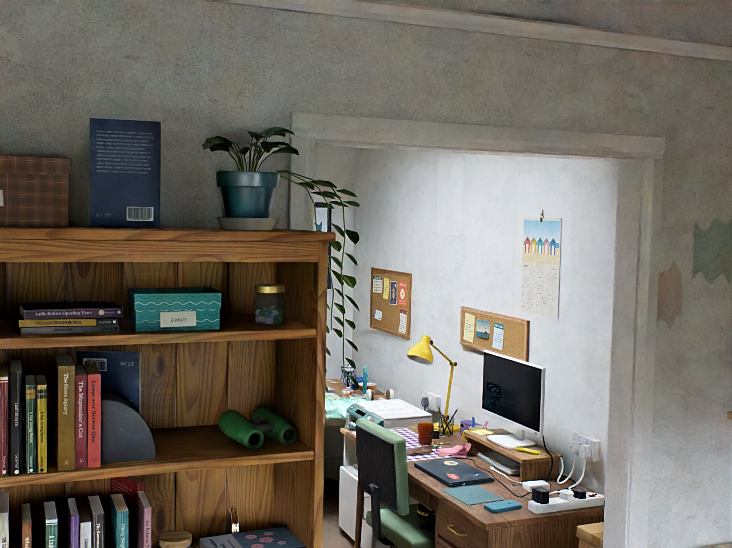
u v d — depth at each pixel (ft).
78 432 5.396
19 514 6.112
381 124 7.024
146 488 6.439
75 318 5.415
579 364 12.019
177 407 6.485
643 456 8.283
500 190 13.926
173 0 6.390
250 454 5.795
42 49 6.074
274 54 6.706
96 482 6.298
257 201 5.920
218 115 6.574
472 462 12.801
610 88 7.916
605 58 7.873
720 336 8.620
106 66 6.243
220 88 6.565
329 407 16.431
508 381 12.667
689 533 8.642
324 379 5.904
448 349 15.601
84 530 5.440
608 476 8.571
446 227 15.650
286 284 6.502
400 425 15.108
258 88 6.676
